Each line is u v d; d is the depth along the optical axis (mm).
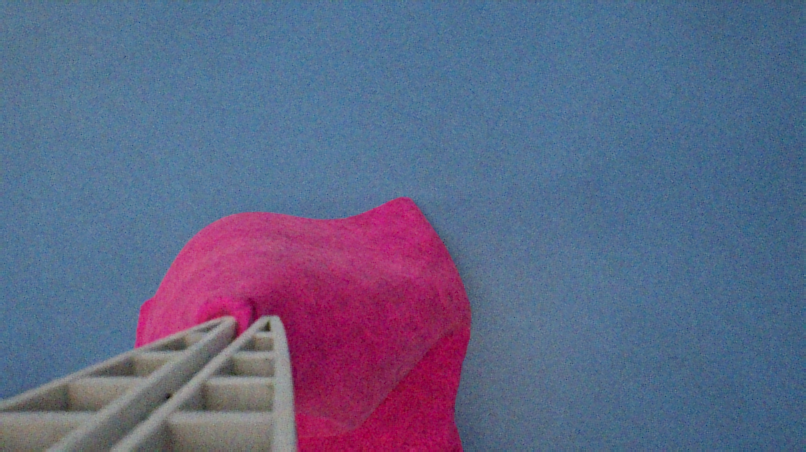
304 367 165
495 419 240
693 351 245
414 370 238
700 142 269
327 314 175
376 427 232
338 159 272
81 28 294
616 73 279
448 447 219
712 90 276
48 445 83
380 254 230
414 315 204
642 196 263
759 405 239
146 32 292
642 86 277
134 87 284
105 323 255
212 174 272
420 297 212
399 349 195
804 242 256
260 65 286
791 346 244
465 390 243
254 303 154
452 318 223
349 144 274
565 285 254
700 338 246
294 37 289
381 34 288
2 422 83
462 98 278
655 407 240
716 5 287
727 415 238
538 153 270
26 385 249
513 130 273
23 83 287
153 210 268
